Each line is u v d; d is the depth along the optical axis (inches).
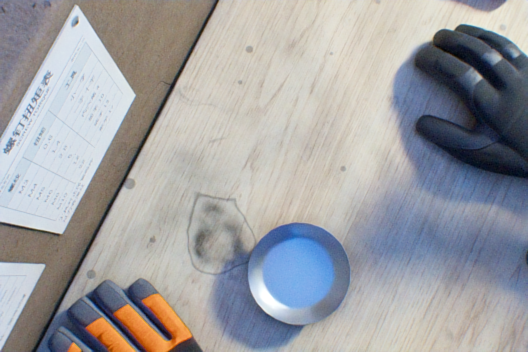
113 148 24.97
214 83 28.83
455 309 27.42
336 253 27.08
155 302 26.59
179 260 27.63
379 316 27.35
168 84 28.50
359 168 28.31
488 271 27.68
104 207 27.70
